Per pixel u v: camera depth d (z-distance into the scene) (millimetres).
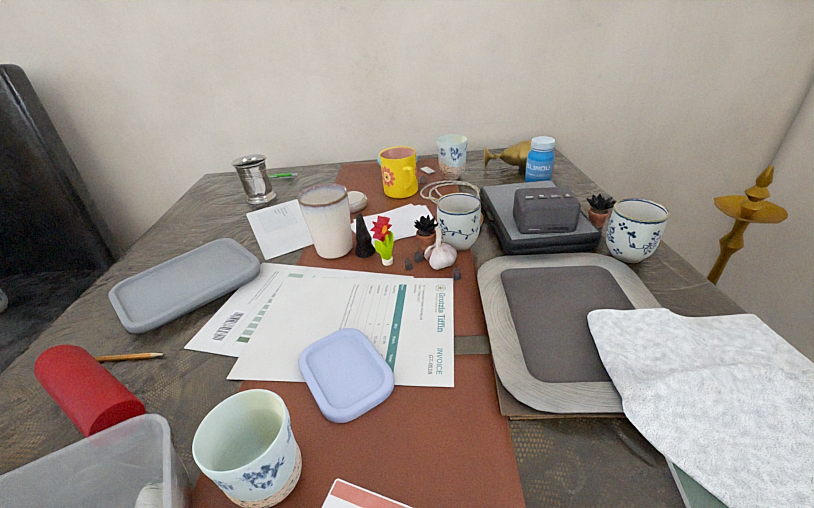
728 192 1251
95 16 947
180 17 949
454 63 1016
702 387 386
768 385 397
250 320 566
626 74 1036
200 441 315
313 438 406
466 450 384
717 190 1246
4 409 464
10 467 403
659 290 562
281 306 587
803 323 1120
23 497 376
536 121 1109
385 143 1144
